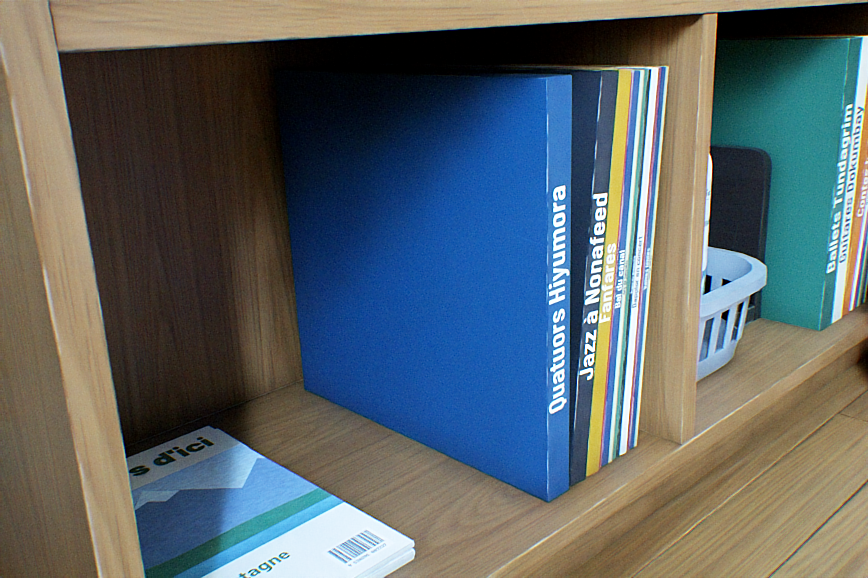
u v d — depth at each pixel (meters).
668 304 0.709
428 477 0.699
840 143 0.907
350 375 0.808
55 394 0.353
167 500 0.659
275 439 0.774
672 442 0.738
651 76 0.644
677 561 0.695
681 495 0.787
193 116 0.759
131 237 0.740
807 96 0.917
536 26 0.738
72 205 0.331
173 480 0.688
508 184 0.607
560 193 0.593
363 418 0.807
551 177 0.583
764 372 0.869
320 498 0.653
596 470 0.695
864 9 1.001
